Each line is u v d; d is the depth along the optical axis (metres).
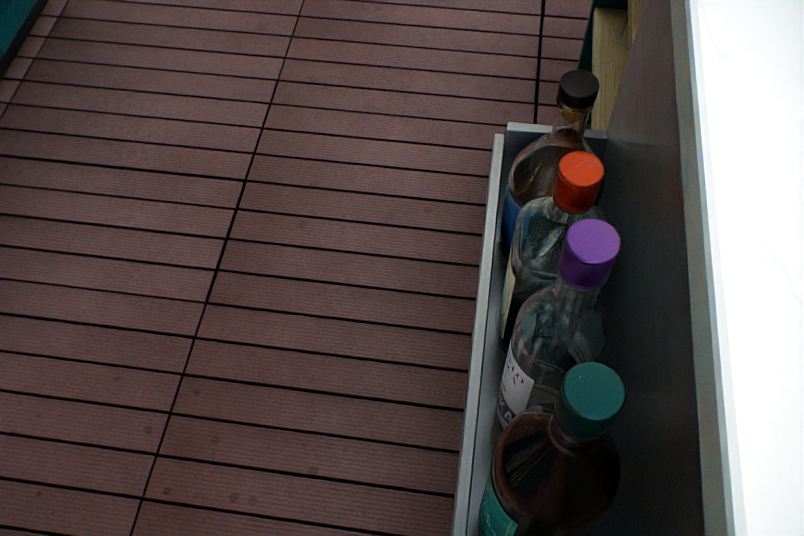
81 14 1.890
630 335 0.564
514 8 1.872
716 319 0.372
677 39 0.512
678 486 0.405
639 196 0.588
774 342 0.362
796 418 0.342
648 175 0.564
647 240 0.543
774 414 0.343
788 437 0.337
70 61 1.806
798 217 0.401
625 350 0.576
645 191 0.568
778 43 0.472
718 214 0.403
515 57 1.780
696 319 0.399
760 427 0.340
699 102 0.449
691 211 0.432
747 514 0.320
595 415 0.389
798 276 0.382
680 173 0.473
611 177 0.726
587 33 1.319
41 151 1.651
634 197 0.606
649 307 0.515
